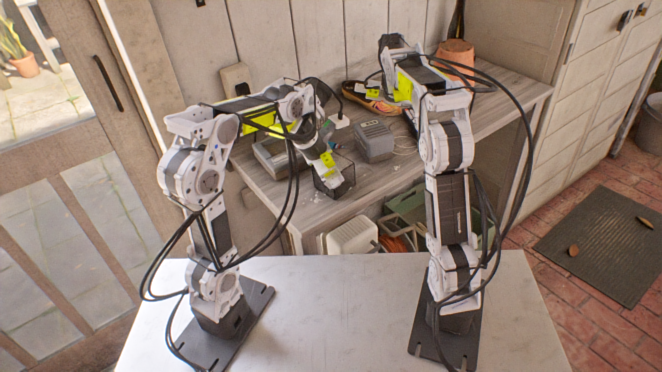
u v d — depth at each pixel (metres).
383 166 1.131
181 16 1.006
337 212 1.014
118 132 1.151
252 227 1.530
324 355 0.812
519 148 1.535
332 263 0.976
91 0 0.945
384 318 0.862
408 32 1.490
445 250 0.748
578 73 1.457
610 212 1.991
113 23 0.909
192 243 0.764
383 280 0.931
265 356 0.819
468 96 0.657
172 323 0.888
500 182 1.806
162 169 0.634
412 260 0.966
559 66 1.368
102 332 1.482
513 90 1.373
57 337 1.400
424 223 1.983
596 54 1.464
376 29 1.393
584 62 1.440
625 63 1.673
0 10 3.621
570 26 1.284
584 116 1.706
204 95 1.148
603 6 1.312
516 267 0.931
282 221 1.104
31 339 1.345
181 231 0.646
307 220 1.001
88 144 1.120
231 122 0.650
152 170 1.272
